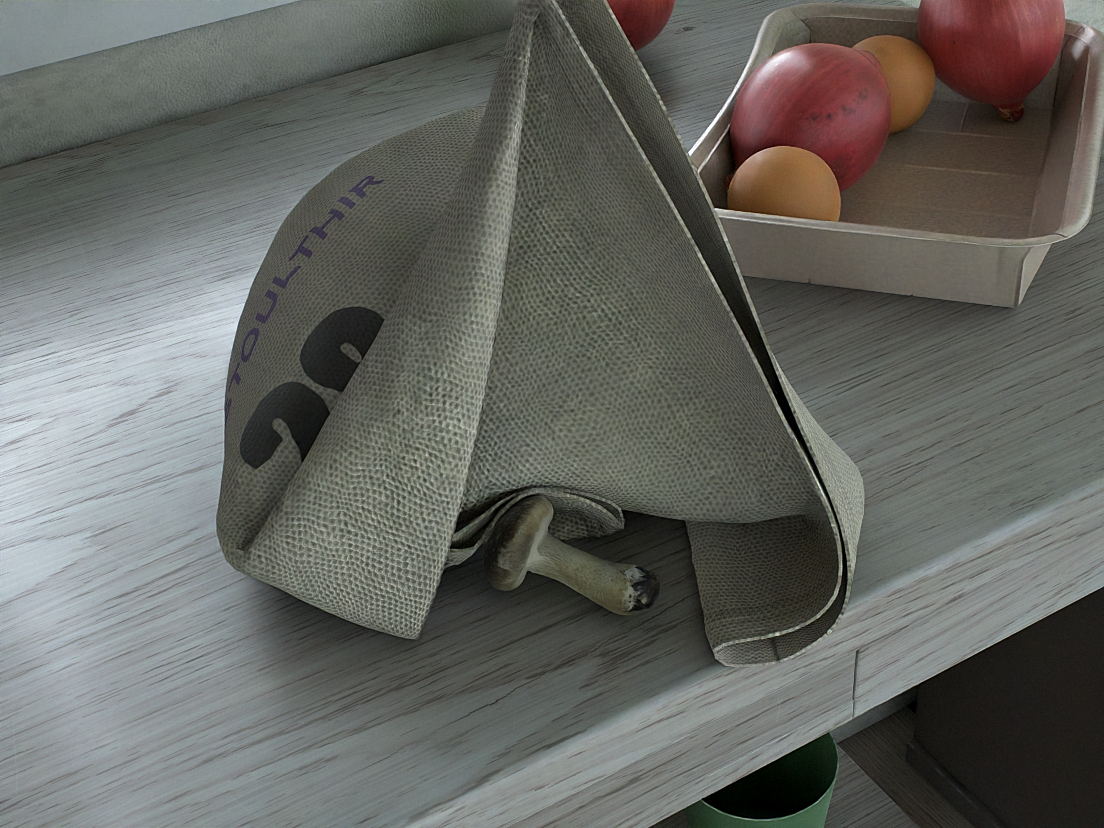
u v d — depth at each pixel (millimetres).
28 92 796
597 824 527
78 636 493
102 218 737
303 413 492
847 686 566
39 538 536
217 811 429
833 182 635
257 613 496
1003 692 1335
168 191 757
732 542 505
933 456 541
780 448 479
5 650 489
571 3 457
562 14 436
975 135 748
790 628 457
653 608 486
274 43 853
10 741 456
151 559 522
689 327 478
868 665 570
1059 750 1292
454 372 451
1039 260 603
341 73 882
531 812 447
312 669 473
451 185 526
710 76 830
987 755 1394
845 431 557
